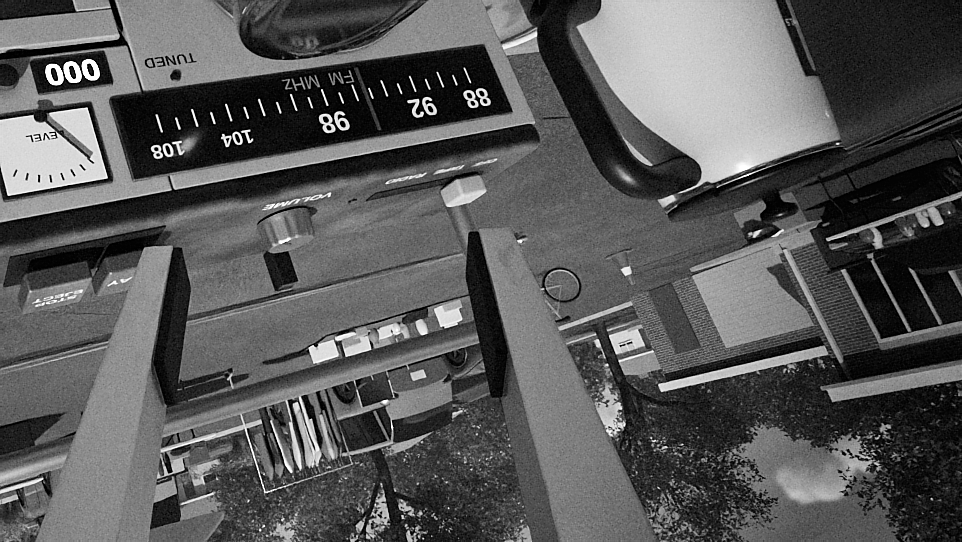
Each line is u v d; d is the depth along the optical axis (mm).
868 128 741
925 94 695
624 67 611
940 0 670
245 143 359
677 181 573
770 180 565
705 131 578
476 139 396
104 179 335
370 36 349
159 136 349
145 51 363
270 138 364
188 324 418
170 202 340
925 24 682
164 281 170
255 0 297
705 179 583
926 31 683
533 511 131
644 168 565
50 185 328
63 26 353
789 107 562
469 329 434
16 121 333
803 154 556
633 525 116
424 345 423
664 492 34299
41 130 335
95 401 147
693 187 592
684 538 34634
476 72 410
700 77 577
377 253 5964
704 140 579
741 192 576
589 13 609
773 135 560
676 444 34966
